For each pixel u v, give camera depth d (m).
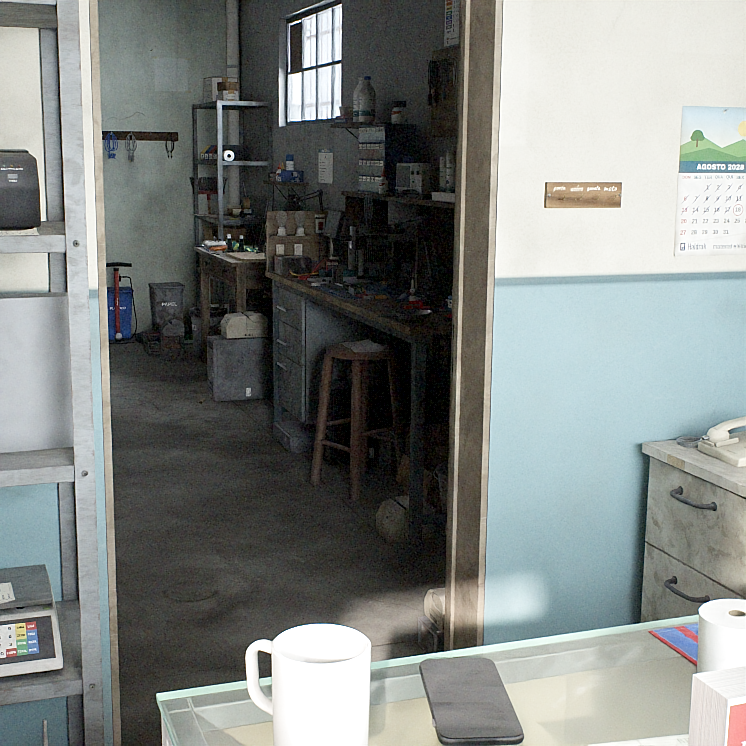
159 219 9.099
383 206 5.931
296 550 4.219
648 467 2.893
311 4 7.210
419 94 5.621
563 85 2.625
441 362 5.435
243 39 8.920
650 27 2.673
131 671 3.222
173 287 8.909
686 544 2.678
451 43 5.217
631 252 2.764
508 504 2.774
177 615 3.615
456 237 2.775
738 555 2.497
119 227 9.006
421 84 5.591
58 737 2.496
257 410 6.500
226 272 7.113
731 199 2.831
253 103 8.143
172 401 6.708
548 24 2.585
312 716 0.911
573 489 2.829
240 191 9.126
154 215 9.081
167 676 3.194
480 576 2.785
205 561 4.094
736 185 2.828
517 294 2.681
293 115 8.098
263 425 6.145
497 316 2.673
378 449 5.412
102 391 2.396
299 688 0.909
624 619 2.952
